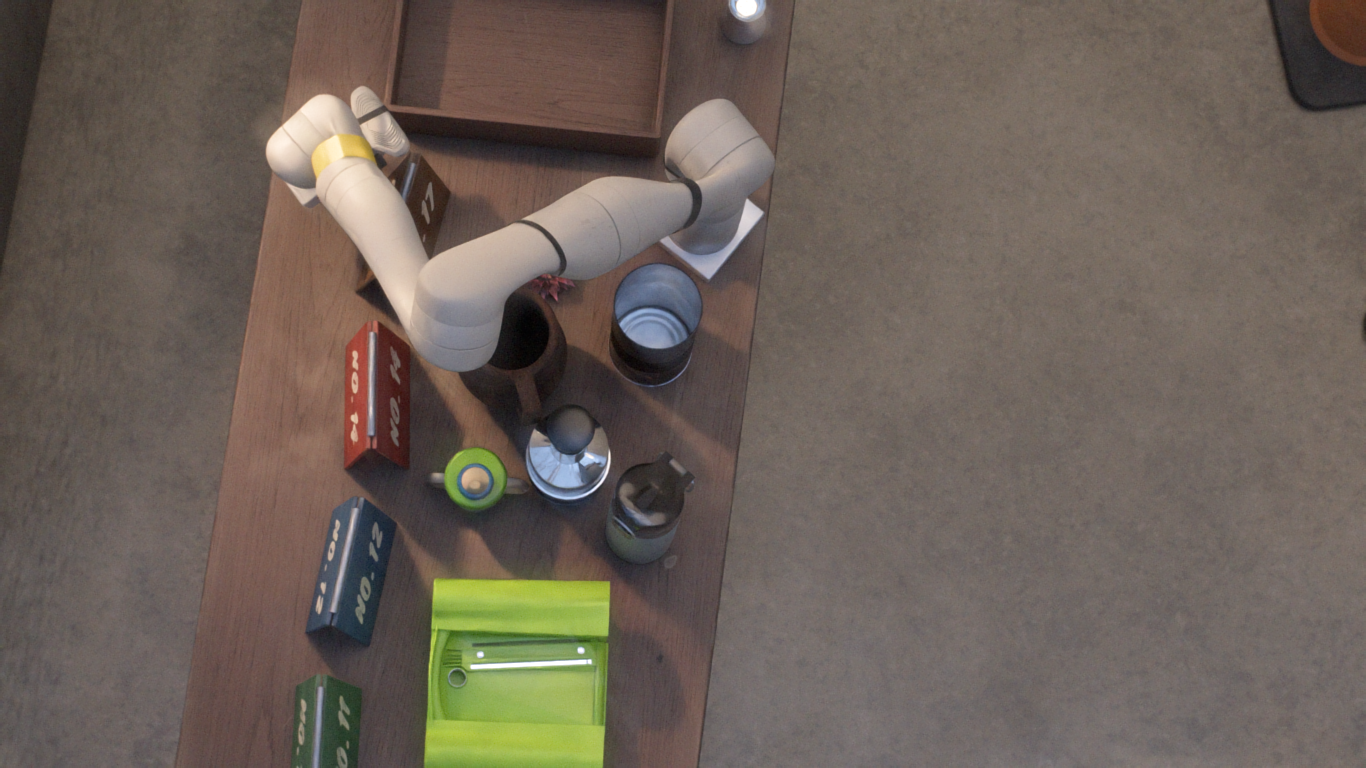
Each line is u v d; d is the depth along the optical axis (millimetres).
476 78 3536
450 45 3544
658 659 3401
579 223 3018
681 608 3415
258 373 3450
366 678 3378
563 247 2993
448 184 3513
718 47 3570
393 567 3408
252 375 3449
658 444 3457
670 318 3488
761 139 3209
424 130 3506
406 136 3524
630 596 3415
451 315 2901
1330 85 4323
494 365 3457
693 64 3563
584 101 3537
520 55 3545
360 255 3488
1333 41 4323
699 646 3407
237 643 3378
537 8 3560
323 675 3245
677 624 3411
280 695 3368
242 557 3401
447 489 3357
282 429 3437
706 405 3470
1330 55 4333
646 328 3484
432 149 3522
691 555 3430
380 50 3546
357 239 3033
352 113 3137
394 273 3011
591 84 3542
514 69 3541
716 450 3459
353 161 3068
